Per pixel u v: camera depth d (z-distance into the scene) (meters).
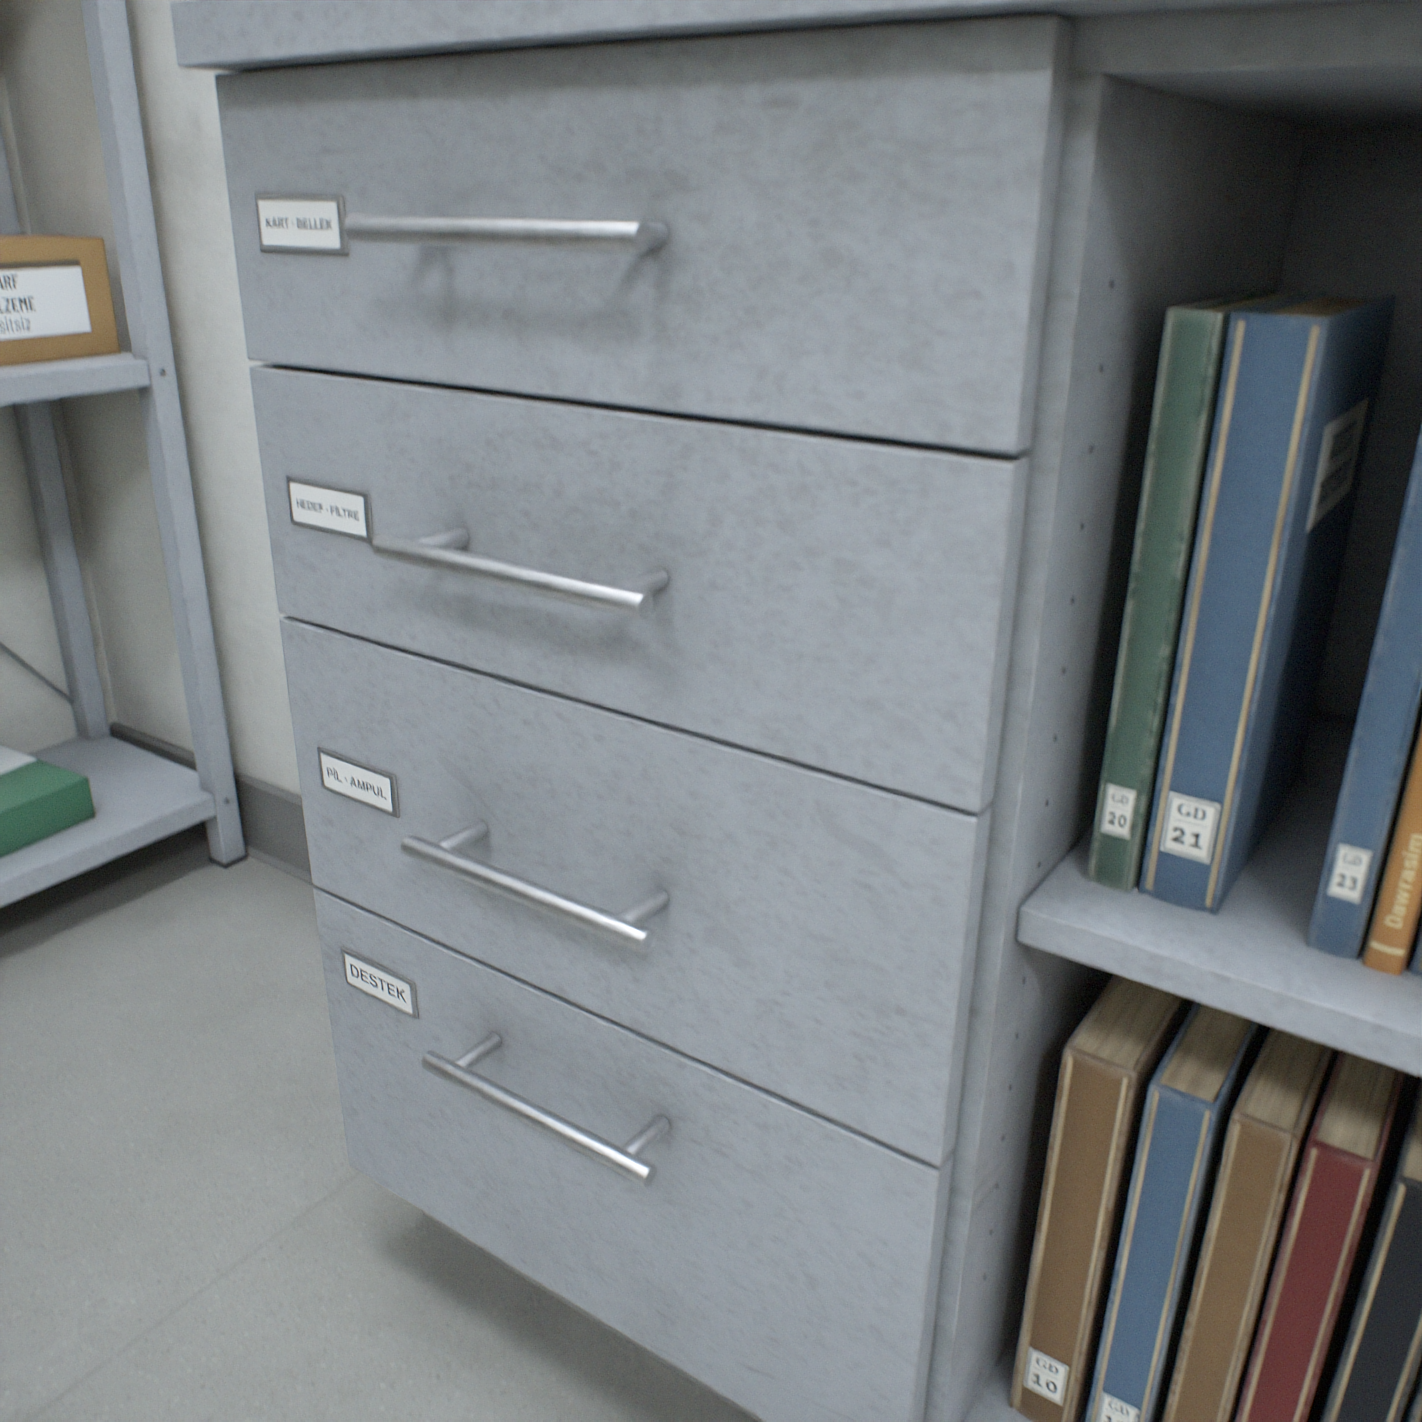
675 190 0.513
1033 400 0.470
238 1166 1.061
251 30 0.595
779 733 0.569
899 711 0.529
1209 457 0.501
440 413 0.629
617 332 0.552
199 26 0.614
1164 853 0.564
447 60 0.559
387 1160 0.889
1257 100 0.520
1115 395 0.517
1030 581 0.499
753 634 0.561
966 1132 0.605
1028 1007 0.622
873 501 0.506
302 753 0.792
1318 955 0.531
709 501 0.552
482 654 0.667
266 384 0.700
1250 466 0.492
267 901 1.460
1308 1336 0.595
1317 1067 0.621
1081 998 0.715
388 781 0.746
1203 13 0.404
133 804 1.466
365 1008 0.842
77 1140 1.086
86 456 1.536
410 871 0.764
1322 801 0.669
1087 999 0.729
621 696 0.618
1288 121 0.642
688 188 0.509
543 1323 0.917
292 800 1.488
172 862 1.541
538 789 0.674
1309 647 0.616
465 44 0.531
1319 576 0.590
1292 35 0.391
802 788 0.572
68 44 1.312
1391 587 0.475
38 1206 1.014
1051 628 0.515
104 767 1.559
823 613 0.536
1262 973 0.518
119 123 1.217
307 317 0.664
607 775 0.641
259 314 0.685
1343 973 0.518
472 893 0.736
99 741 1.632
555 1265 0.808
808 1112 0.636
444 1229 1.000
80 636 1.590
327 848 0.809
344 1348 0.894
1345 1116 0.586
